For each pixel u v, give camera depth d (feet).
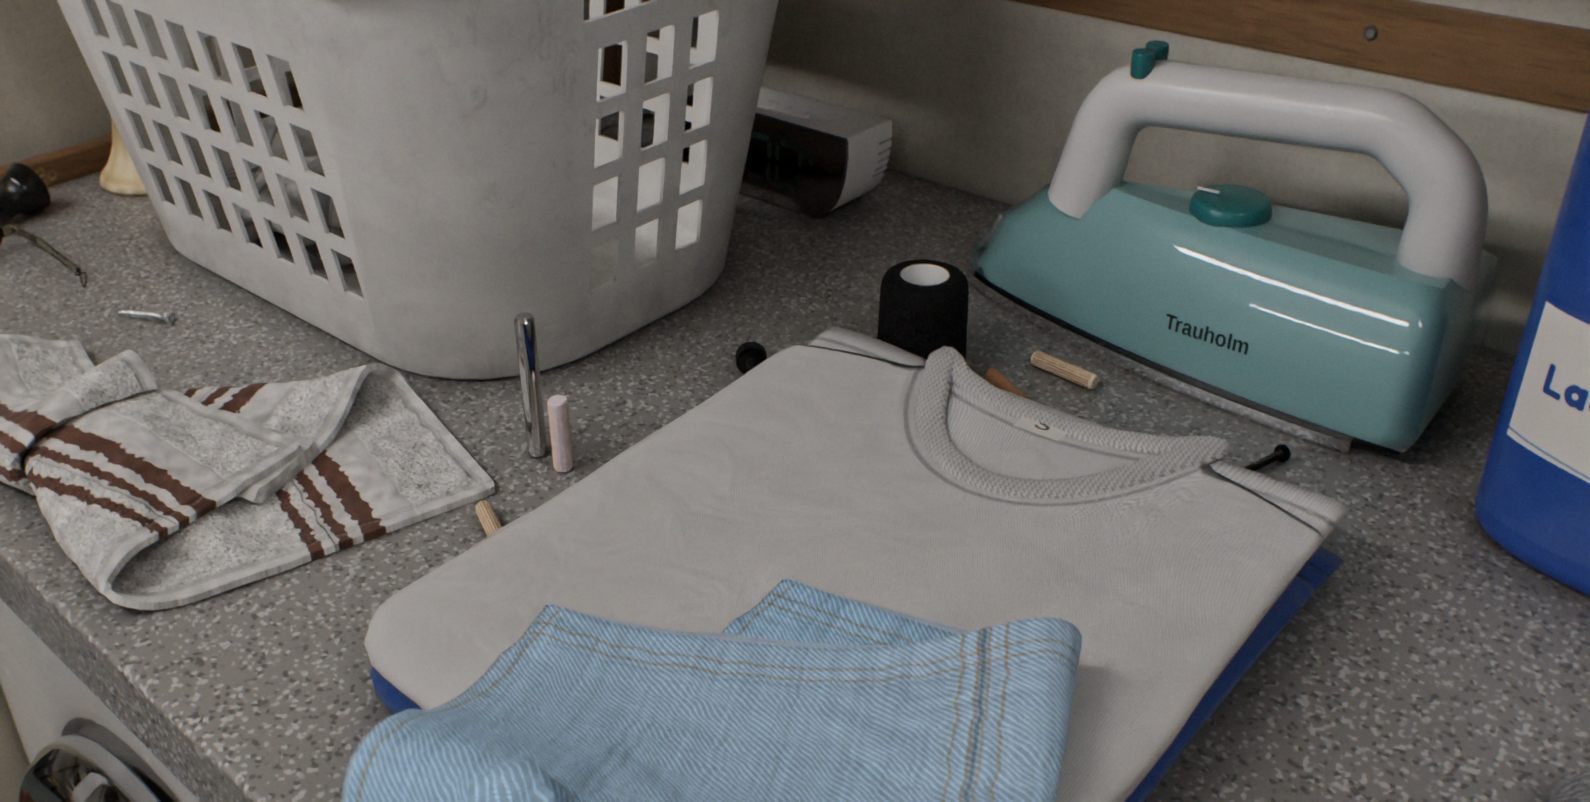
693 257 2.678
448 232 2.295
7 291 2.892
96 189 3.358
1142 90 2.353
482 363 2.481
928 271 2.466
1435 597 1.929
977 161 3.167
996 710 1.494
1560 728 1.712
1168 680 1.627
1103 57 2.852
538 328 2.461
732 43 2.474
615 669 1.657
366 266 2.414
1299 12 2.536
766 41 2.587
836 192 3.008
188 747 1.795
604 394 2.464
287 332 2.700
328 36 2.107
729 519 1.936
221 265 2.868
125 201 3.288
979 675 1.552
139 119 3.063
